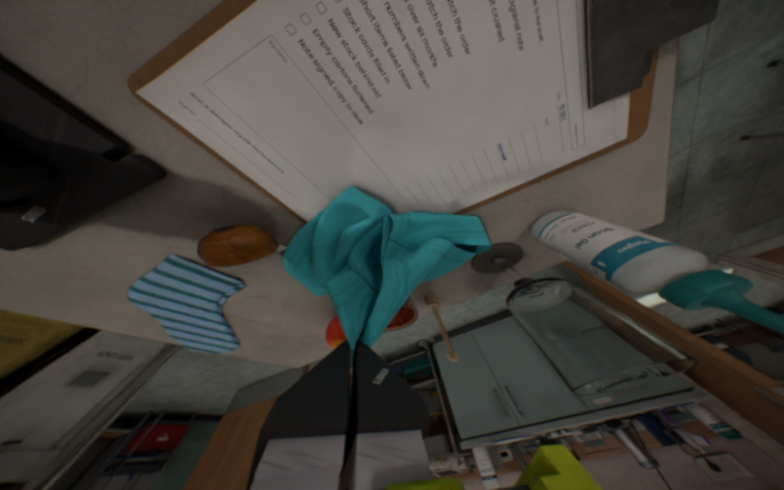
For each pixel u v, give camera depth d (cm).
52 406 70.6
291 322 30.7
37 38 10.8
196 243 20.0
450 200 19.8
